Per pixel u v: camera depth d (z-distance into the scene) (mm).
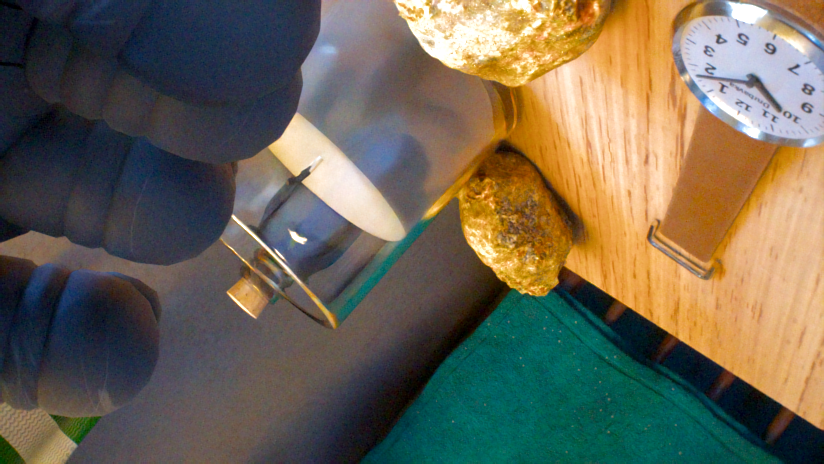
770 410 944
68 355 84
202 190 81
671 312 329
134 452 748
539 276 316
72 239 82
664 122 235
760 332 289
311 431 956
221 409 810
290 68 51
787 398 314
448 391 944
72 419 566
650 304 338
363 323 919
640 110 239
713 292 292
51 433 592
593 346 937
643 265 315
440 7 203
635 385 899
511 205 308
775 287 260
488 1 197
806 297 252
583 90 252
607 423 895
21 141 78
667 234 277
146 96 66
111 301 87
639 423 881
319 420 956
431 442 932
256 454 896
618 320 1002
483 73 216
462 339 1113
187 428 786
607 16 217
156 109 67
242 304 337
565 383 933
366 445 1075
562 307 948
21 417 603
